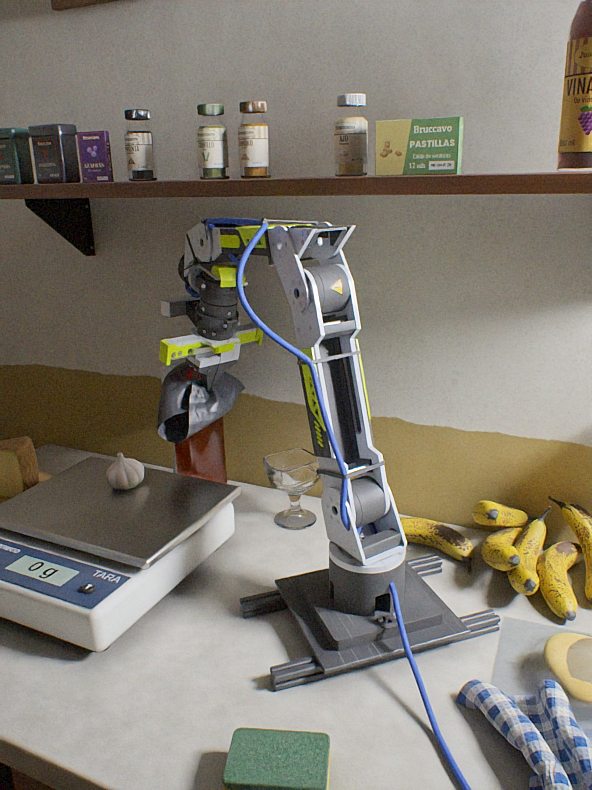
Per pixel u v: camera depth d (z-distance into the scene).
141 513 0.937
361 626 0.780
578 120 0.732
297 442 1.180
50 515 0.937
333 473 0.787
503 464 1.026
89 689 0.750
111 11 1.088
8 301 1.394
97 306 1.290
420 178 0.778
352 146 0.856
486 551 0.912
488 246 0.938
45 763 0.662
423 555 0.996
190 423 1.048
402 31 0.902
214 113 0.921
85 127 1.178
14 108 1.235
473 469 1.050
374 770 0.639
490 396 1.003
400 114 0.936
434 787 0.620
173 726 0.697
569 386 0.948
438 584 0.925
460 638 0.810
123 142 1.152
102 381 1.343
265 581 0.942
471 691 0.707
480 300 0.966
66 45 1.145
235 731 0.648
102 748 0.671
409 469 1.100
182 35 1.045
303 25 0.958
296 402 1.157
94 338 1.318
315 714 0.708
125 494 0.994
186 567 0.919
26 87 1.209
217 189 0.899
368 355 1.071
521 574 0.852
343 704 0.720
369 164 0.977
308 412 0.810
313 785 0.588
